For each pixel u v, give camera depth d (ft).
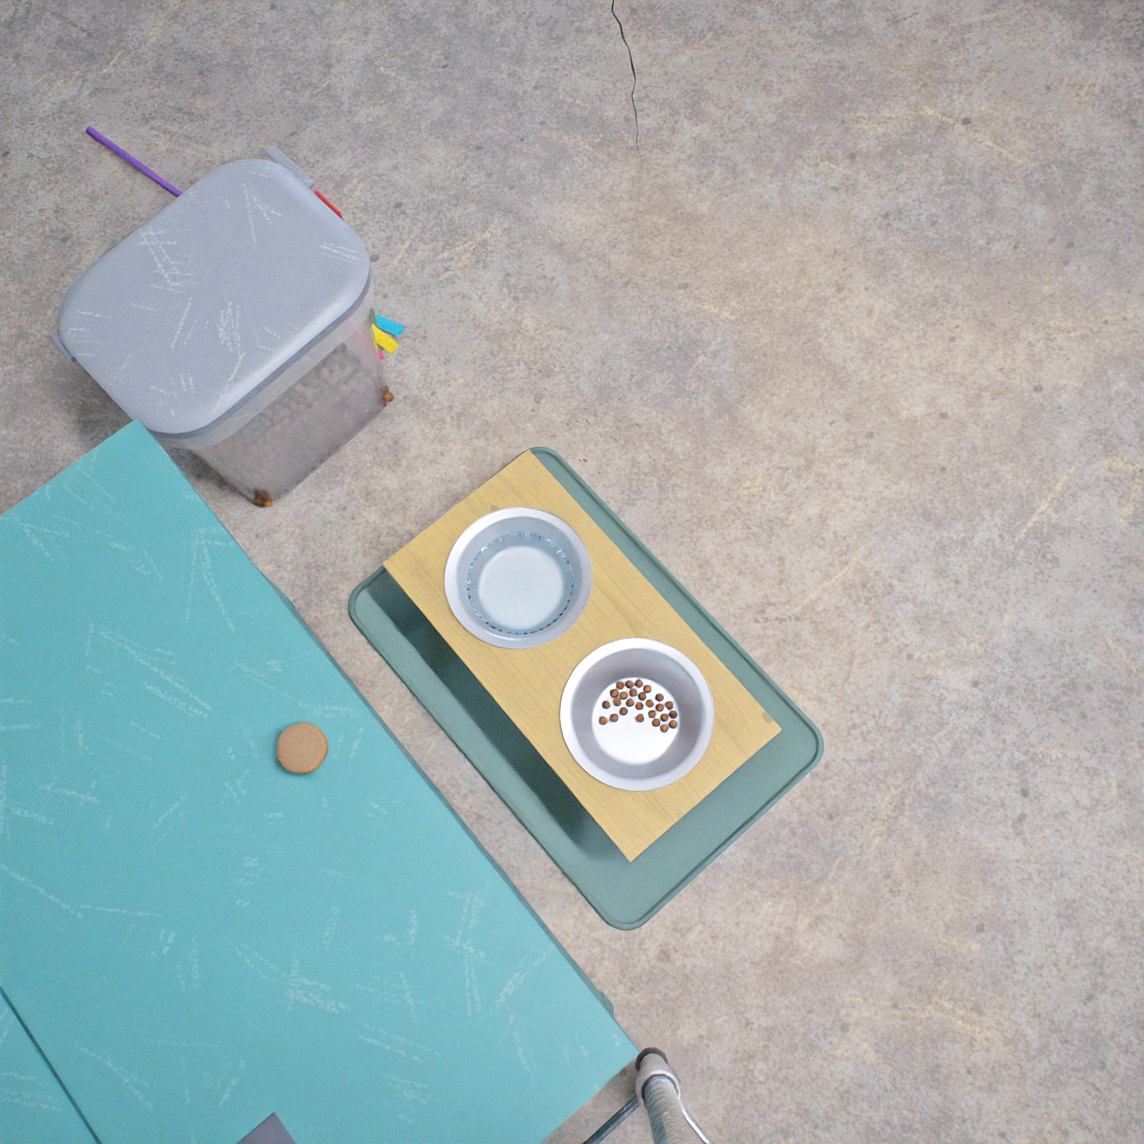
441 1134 2.135
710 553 3.945
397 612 3.911
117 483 2.536
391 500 4.040
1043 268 4.218
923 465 4.011
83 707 2.393
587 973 3.565
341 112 4.520
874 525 3.954
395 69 4.570
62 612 2.454
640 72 4.527
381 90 4.543
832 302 4.207
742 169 4.383
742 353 4.159
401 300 4.269
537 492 3.533
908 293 4.207
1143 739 3.714
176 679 2.403
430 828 2.297
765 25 4.572
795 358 4.147
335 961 2.230
